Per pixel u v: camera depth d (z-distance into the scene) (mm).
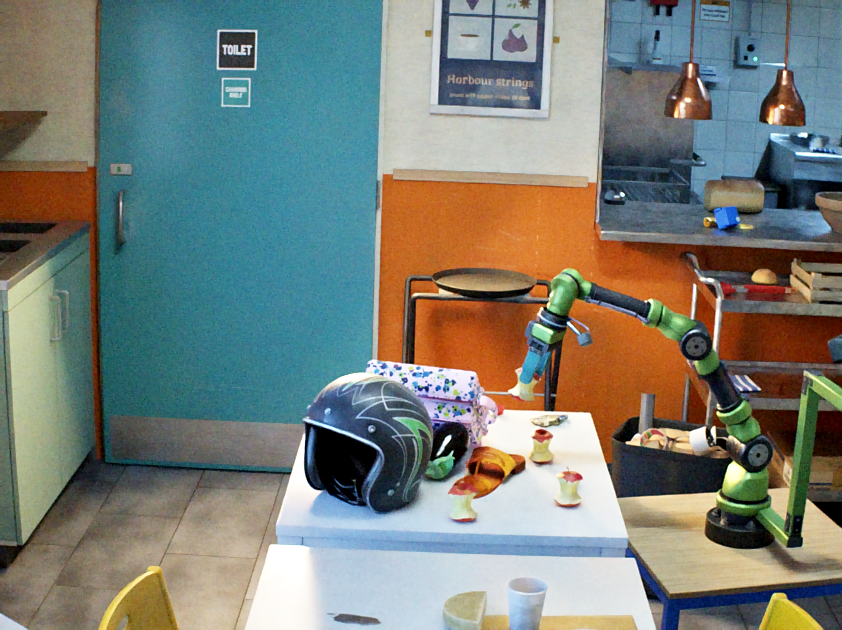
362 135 4733
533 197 4832
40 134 4799
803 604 4063
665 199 5742
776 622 2347
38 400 4243
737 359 4967
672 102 4818
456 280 4727
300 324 4904
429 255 4890
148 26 4646
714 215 5070
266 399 4976
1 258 4118
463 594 2346
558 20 4675
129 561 4224
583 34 4685
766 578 2893
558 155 4793
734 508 3055
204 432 5011
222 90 4700
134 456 5040
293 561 2516
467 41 4690
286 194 4789
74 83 4752
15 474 4024
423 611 2335
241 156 4757
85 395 4856
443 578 2470
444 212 4851
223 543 4407
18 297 3990
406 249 4886
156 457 5040
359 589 2411
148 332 4921
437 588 2428
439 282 4687
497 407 3397
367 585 2429
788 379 4770
